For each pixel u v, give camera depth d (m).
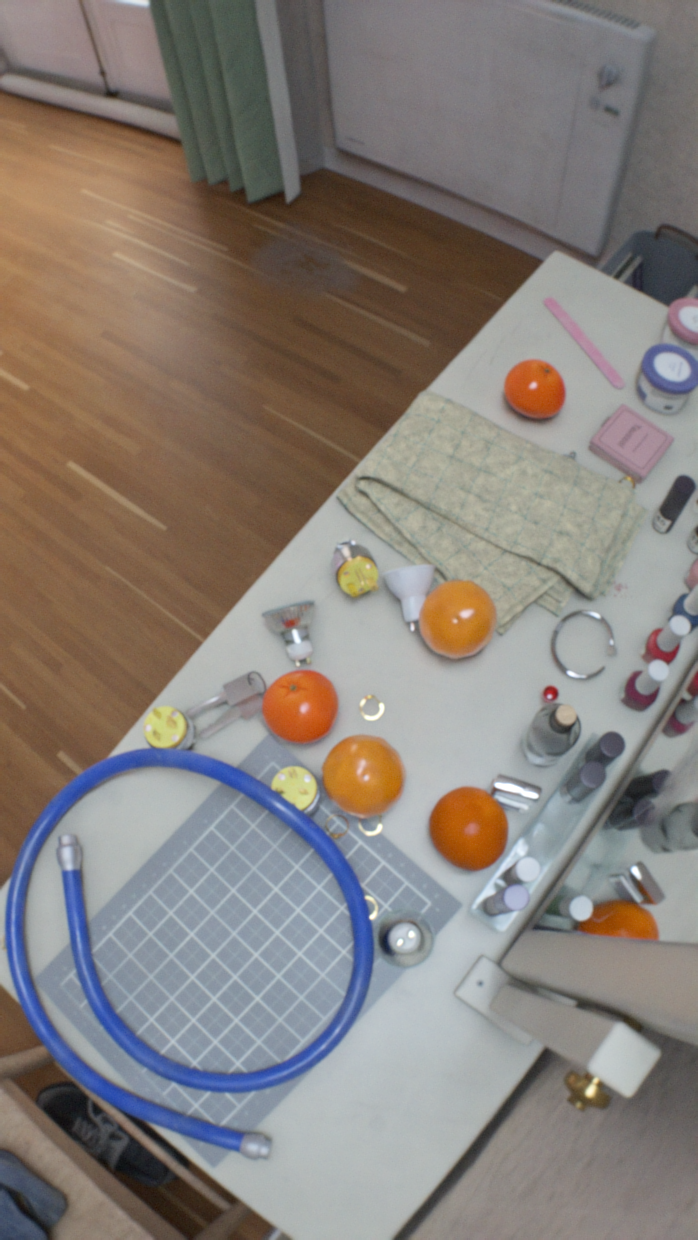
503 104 1.424
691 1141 0.287
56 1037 0.596
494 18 1.246
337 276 1.862
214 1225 0.909
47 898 0.649
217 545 1.613
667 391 0.733
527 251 1.852
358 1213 0.541
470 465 0.727
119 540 1.638
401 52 1.451
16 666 1.555
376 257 1.879
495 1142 0.541
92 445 1.734
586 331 0.819
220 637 0.722
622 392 0.786
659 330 0.814
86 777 0.659
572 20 1.155
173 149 2.132
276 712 0.640
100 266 1.955
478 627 0.641
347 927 0.622
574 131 1.379
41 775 1.471
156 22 1.497
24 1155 0.821
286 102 1.651
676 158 1.359
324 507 0.761
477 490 0.718
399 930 0.573
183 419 1.736
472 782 0.658
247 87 1.602
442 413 0.739
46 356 1.850
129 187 2.078
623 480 0.748
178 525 1.638
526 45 1.262
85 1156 0.872
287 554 0.746
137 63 2.058
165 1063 0.579
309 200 1.982
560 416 0.780
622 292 0.838
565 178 1.498
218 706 0.699
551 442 0.769
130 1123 1.056
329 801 0.659
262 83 1.613
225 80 1.560
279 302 1.844
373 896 0.629
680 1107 0.321
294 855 0.645
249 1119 0.572
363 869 0.637
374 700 0.690
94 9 1.919
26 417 1.784
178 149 2.130
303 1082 0.583
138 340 1.838
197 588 1.583
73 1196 0.801
